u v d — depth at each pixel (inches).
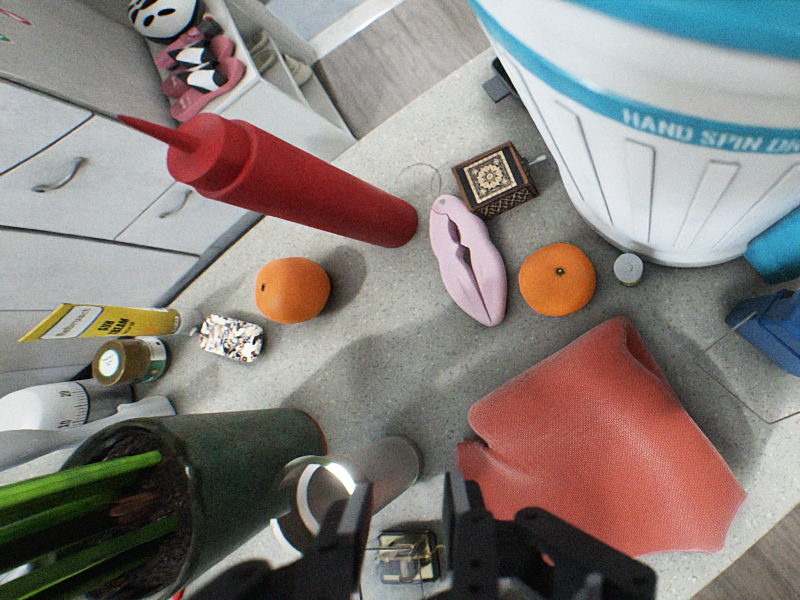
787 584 43.02
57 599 5.65
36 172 25.39
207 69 31.24
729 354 12.53
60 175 26.52
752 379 12.40
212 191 6.61
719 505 10.36
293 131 42.04
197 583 10.64
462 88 14.01
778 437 12.10
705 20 2.34
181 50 30.91
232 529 7.70
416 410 11.98
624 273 10.96
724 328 12.67
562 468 11.05
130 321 9.80
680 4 2.29
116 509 6.36
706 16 2.32
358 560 3.66
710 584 42.92
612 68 3.44
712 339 12.60
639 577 3.46
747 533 11.57
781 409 12.26
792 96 3.08
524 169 12.55
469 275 12.23
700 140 4.15
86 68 26.57
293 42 49.14
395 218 11.73
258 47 43.01
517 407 10.47
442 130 13.69
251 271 12.62
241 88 33.60
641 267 11.01
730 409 12.23
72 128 25.02
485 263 12.22
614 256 13.01
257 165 6.87
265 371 12.03
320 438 11.50
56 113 23.83
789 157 4.56
